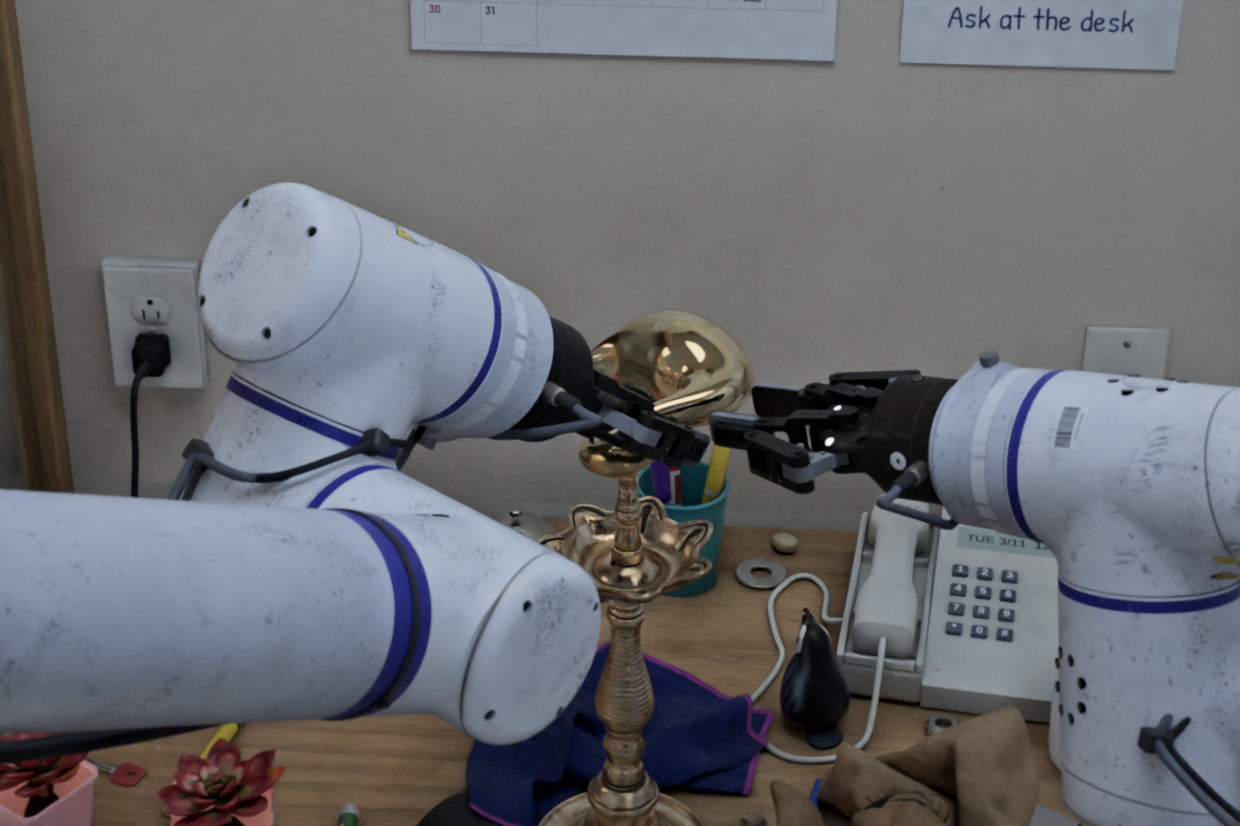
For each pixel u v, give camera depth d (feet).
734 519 6.694
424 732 5.791
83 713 2.990
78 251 6.420
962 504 4.236
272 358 3.818
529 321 4.196
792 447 4.419
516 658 3.604
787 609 6.265
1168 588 3.982
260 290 3.834
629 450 4.365
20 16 6.090
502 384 4.139
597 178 6.199
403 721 5.830
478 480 6.692
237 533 3.209
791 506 6.659
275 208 3.868
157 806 5.538
